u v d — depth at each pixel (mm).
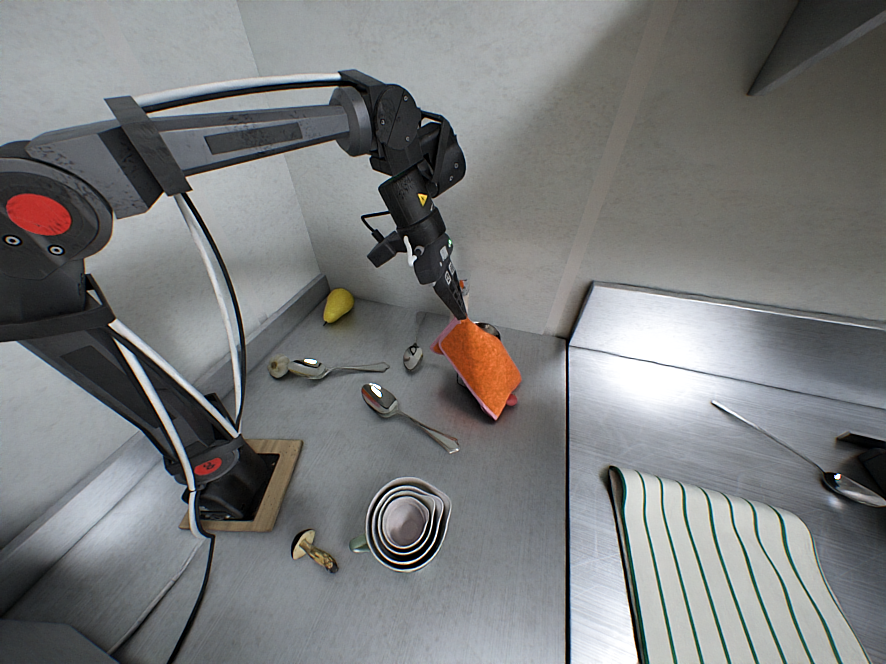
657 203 458
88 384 242
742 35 333
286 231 669
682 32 345
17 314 194
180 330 496
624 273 543
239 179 539
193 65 436
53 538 378
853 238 409
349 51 465
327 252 756
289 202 660
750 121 372
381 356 646
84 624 342
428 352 651
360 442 499
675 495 408
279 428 523
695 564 362
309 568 375
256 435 514
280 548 391
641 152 426
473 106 457
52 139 170
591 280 572
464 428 513
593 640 321
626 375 588
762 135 376
